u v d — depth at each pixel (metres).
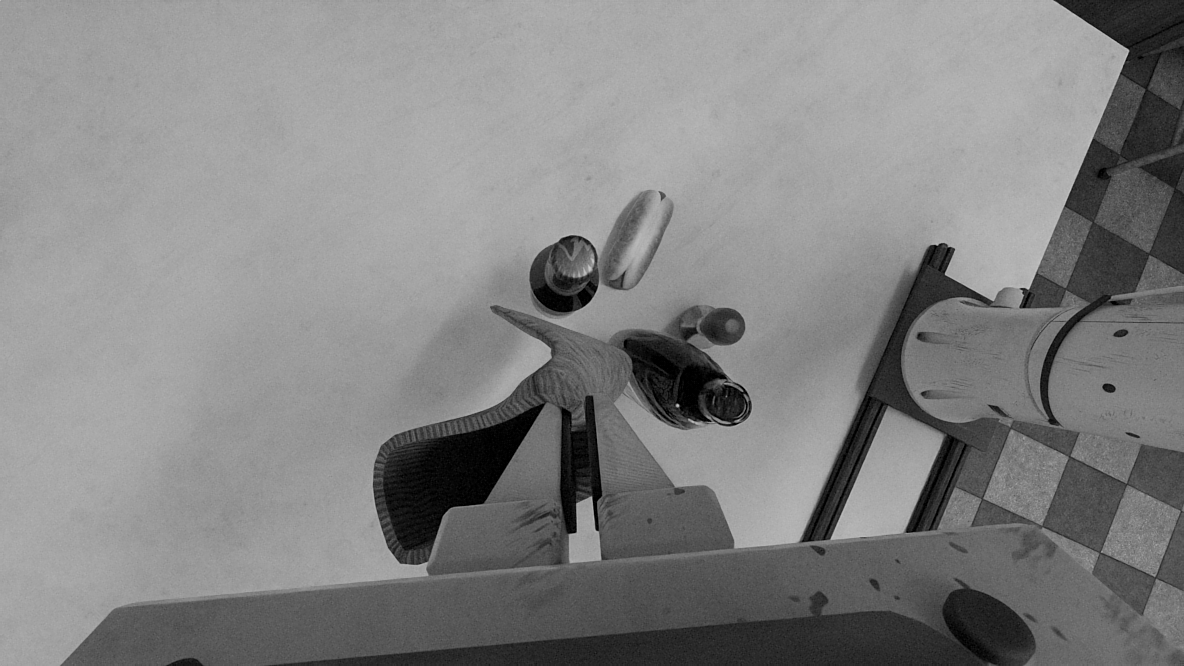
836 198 0.532
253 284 0.453
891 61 0.539
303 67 0.456
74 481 0.434
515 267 0.485
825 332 0.532
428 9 0.471
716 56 0.511
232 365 0.451
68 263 0.432
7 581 0.428
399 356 0.471
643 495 0.065
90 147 0.433
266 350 0.455
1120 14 1.298
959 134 0.552
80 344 0.434
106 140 0.435
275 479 0.457
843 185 0.533
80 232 0.433
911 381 0.509
